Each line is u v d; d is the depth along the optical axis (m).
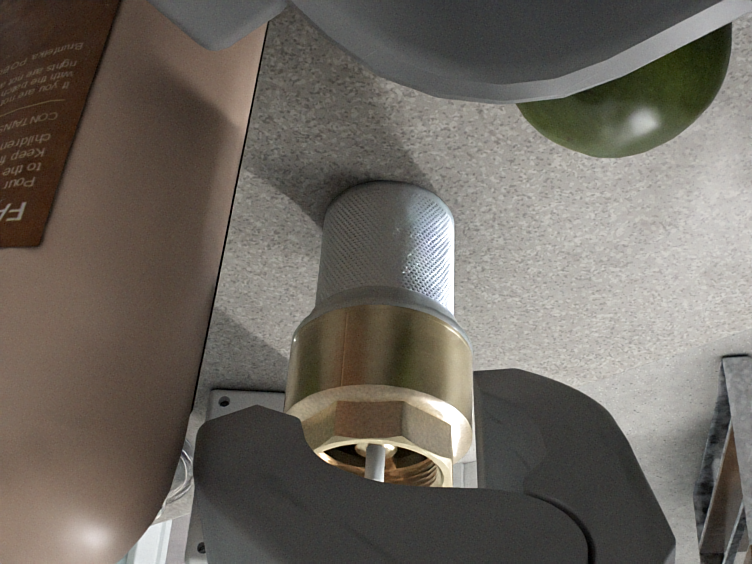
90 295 0.210
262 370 0.548
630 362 0.526
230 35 0.203
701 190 0.427
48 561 0.206
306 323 0.398
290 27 0.374
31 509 0.196
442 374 0.377
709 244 0.453
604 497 0.195
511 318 0.502
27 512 0.196
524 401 0.241
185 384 0.228
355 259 0.411
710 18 0.190
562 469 0.206
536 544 0.182
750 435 1.960
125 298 0.217
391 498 0.201
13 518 0.196
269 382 0.556
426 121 0.407
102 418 0.202
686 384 2.171
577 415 0.228
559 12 0.209
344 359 0.374
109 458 0.203
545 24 0.209
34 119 0.236
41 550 0.203
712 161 0.414
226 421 0.257
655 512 0.188
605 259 0.465
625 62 0.200
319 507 0.200
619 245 0.457
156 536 1.557
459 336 0.396
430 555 0.182
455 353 0.388
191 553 0.508
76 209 0.220
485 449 0.258
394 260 0.408
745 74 0.378
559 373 0.536
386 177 0.432
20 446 0.192
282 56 0.385
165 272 0.230
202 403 0.577
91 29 0.253
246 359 0.541
